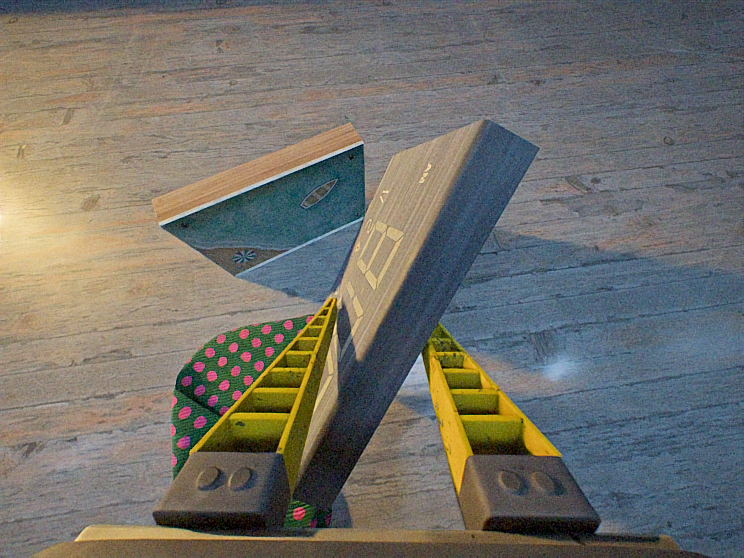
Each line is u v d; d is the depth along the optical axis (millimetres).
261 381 87
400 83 354
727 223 284
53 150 314
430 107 339
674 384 230
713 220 285
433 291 98
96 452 212
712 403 225
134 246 273
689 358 238
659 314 251
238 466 60
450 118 333
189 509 52
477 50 377
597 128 328
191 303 253
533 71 362
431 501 202
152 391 227
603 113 337
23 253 270
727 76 360
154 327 245
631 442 216
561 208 290
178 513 52
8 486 205
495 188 89
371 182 300
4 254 269
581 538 51
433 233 93
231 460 61
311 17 401
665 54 375
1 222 282
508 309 252
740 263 269
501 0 417
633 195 296
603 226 282
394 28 392
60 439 215
